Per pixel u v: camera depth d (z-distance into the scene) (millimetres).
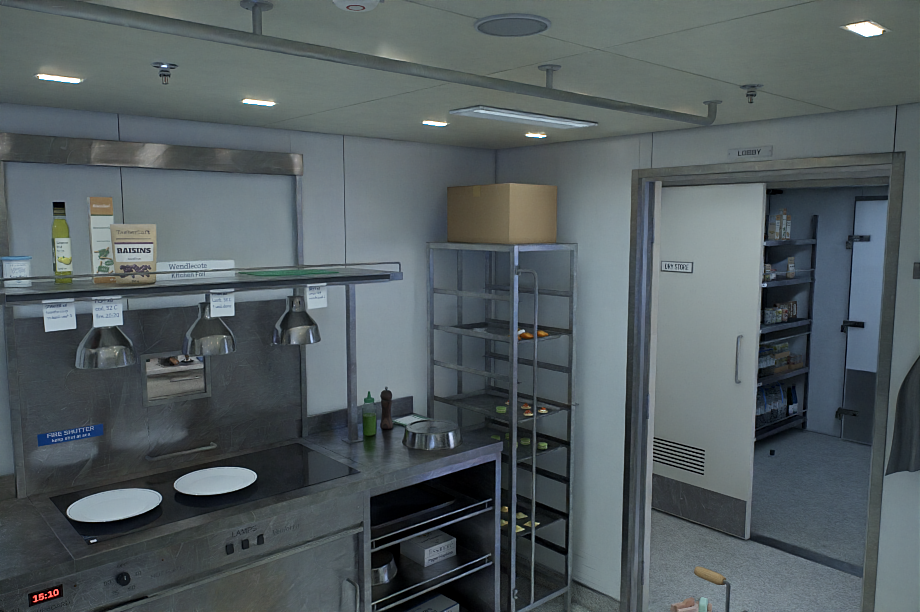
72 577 1925
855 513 4530
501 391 3566
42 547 1986
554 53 1591
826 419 6218
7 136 2220
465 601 3177
